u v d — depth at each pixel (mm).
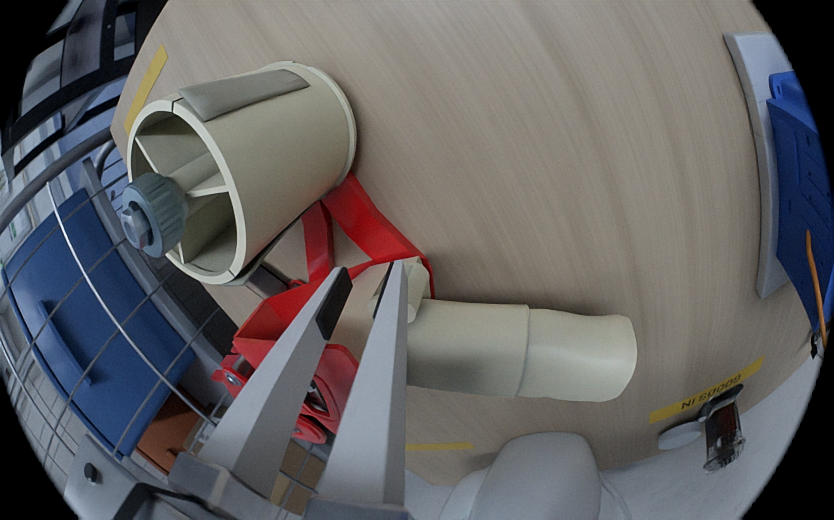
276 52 140
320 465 446
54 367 150
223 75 154
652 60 94
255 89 94
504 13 107
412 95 140
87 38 312
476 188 158
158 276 954
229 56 146
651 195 130
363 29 126
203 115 73
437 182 162
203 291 1111
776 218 84
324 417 148
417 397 279
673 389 196
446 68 129
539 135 134
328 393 128
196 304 1066
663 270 148
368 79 140
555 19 101
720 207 115
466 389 141
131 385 250
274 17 128
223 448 55
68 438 343
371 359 78
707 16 59
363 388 69
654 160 120
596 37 99
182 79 160
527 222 160
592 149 129
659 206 131
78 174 1894
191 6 125
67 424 352
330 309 109
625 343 115
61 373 158
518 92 126
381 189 173
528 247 168
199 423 441
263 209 97
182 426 477
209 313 1104
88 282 215
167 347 316
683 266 142
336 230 196
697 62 81
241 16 129
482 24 112
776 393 147
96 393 198
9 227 895
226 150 79
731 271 128
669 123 107
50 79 386
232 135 82
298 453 423
